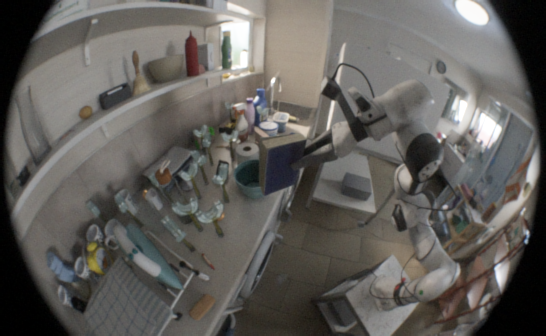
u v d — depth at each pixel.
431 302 0.481
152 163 0.645
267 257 0.926
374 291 0.451
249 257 0.432
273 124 0.940
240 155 0.691
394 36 1.334
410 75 0.593
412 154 0.227
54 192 0.139
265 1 1.030
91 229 0.279
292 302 0.866
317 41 1.181
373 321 0.327
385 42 1.466
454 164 1.417
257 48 1.382
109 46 0.245
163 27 0.425
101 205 0.371
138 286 0.218
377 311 0.364
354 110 0.885
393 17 1.064
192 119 0.851
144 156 0.589
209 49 0.606
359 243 1.269
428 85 0.557
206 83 0.866
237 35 1.136
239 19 0.580
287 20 1.136
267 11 1.123
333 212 1.591
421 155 0.208
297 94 1.587
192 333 0.197
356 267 1.071
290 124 1.195
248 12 0.937
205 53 0.617
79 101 0.218
